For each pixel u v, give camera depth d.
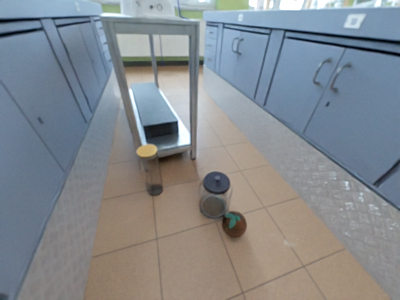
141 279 0.658
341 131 0.724
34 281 0.413
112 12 2.747
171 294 0.626
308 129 0.878
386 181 0.605
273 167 1.201
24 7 0.505
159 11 0.740
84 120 0.870
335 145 0.758
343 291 0.658
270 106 1.131
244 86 1.397
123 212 0.875
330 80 0.734
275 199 0.985
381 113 0.588
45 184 0.507
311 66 0.808
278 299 0.630
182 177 1.085
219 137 1.472
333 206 0.813
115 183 1.021
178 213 0.885
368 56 0.598
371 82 0.601
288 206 0.952
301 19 0.793
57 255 0.508
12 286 0.357
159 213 0.880
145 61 3.310
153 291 0.631
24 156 0.446
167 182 1.047
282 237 0.813
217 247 0.763
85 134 0.862
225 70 1.683
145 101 1.395
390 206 0.605
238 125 1.603
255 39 1.170
